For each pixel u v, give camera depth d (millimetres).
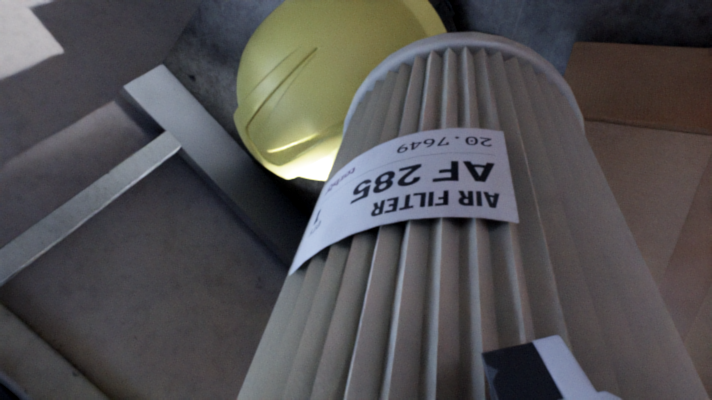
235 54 663
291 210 775
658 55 416
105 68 740
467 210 152
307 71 429
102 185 602
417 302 131
